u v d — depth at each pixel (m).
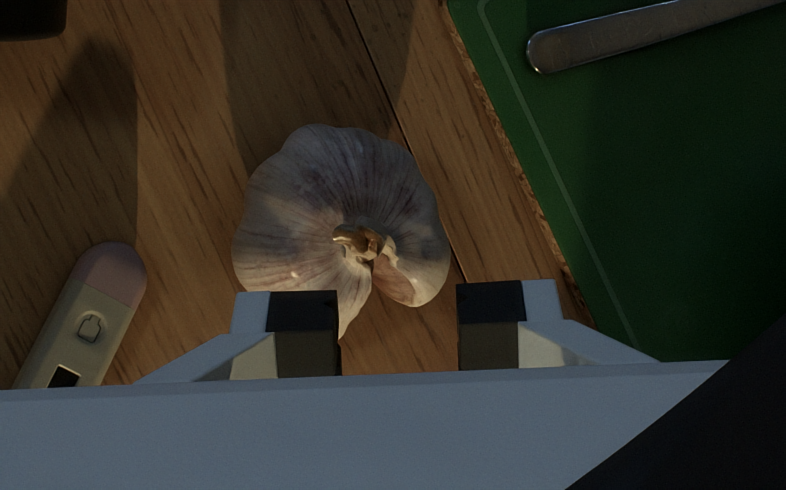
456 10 0.522
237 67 0.497
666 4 0.549
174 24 0.489
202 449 0.206
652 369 0.220
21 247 0.468
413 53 0.522
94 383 0.465
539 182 0.533
